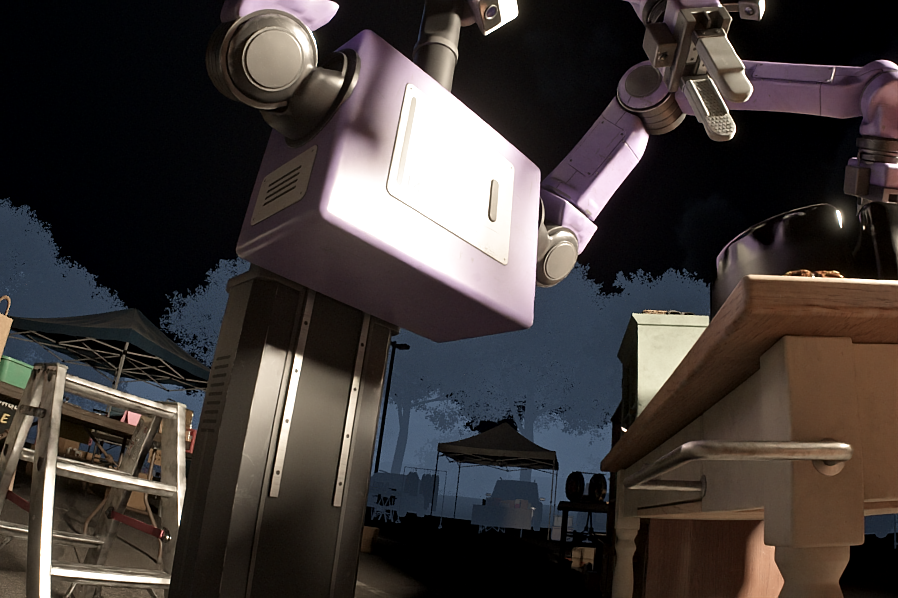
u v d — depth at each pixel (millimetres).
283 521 598
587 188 794
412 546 7538
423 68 740
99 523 1572
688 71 536
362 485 690
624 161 798
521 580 4727
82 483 5815
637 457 1069
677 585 1365
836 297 323
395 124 579
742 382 486
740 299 344
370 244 530
